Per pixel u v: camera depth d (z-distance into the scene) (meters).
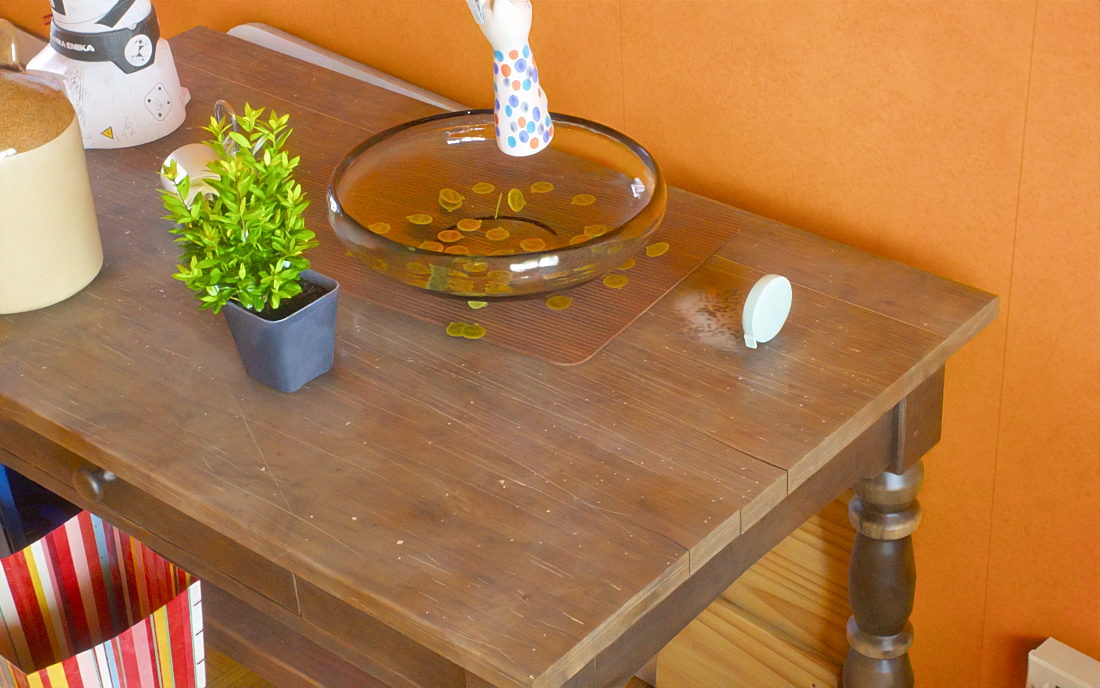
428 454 1.766
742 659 2.386
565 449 1.760
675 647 2.470
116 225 2.162
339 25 2.642
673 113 2.239
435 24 2.489
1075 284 1.930
